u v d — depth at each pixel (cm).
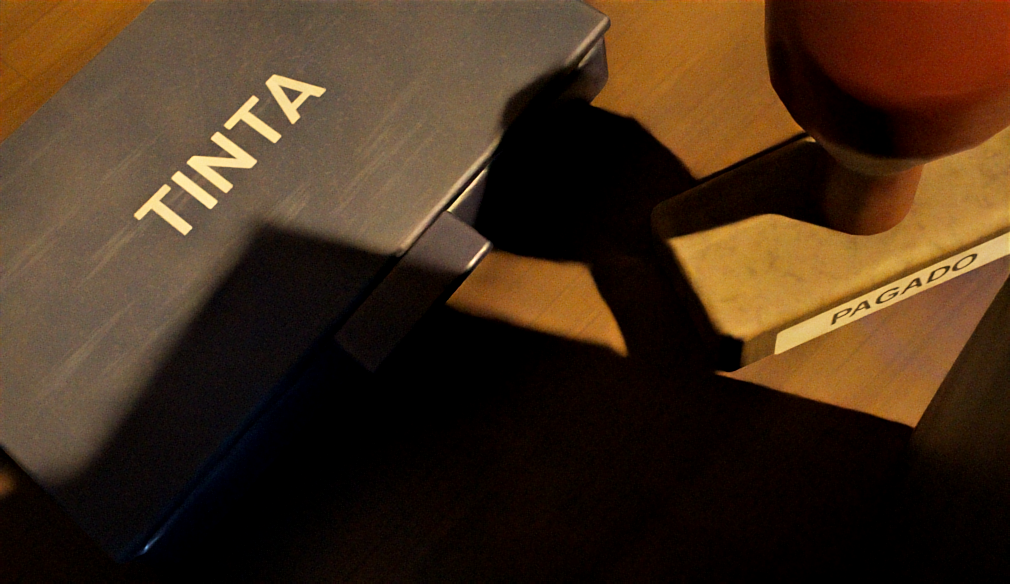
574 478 14.3
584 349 15.1
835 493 13.7
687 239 13.7
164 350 14.5
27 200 15.9
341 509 14.7
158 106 16.2
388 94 15.5
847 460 13.8
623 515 14.0
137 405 14.2
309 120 15.6
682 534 13.8
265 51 16.2
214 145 15.7
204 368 14.3
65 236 15.5
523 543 14.1
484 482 14.5
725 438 14.2
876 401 14.1
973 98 9.4
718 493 13.9
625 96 16.6
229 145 15.6
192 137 15.8
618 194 15.9
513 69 15.3
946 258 13.4
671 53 16.8
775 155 14.0
